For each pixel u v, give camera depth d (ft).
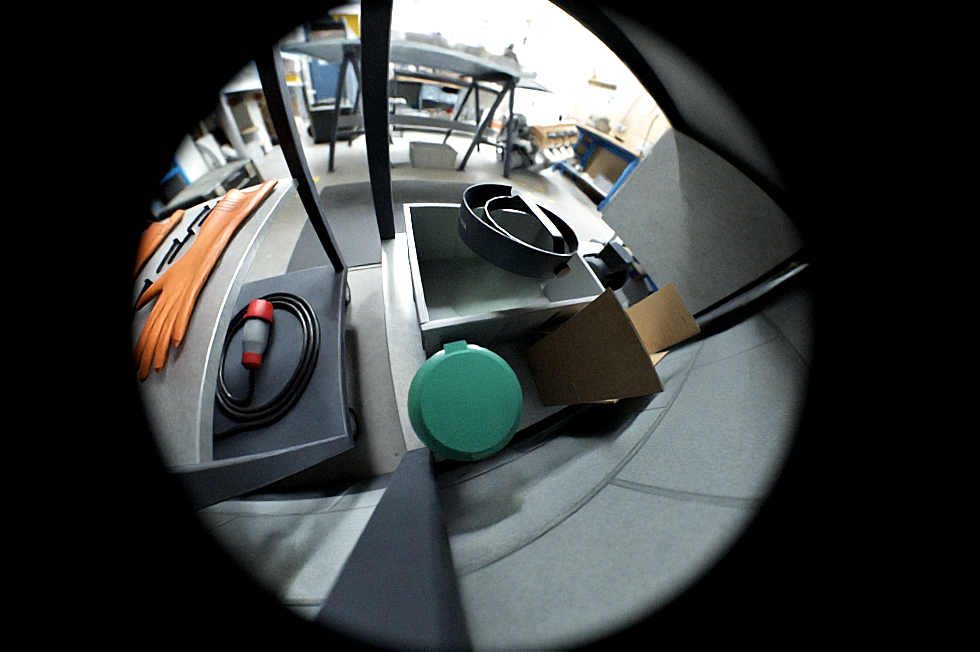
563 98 10.174
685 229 1.234
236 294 0.368
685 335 0.925
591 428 0.976
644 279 2.808
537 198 4.729
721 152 0.704
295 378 0.939
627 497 0.332
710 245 1.038
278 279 1.229
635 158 4.043
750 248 0.690
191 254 0.292
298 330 1.108
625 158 5.410
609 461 0.556
